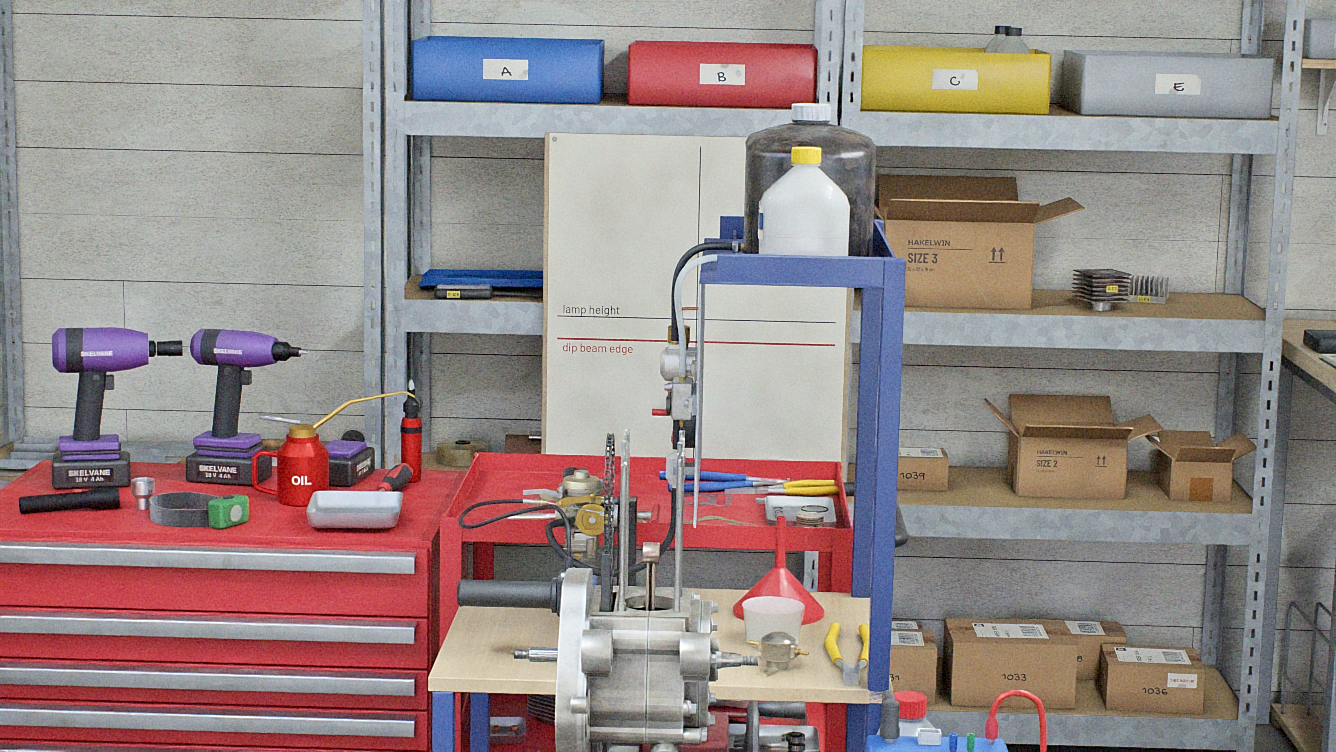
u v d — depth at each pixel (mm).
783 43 4814
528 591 2697
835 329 4557
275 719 3156
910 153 4911
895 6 4856
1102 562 5061
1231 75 4515
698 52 4537
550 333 4575
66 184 4976
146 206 4980
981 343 4583
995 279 4633
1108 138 4502
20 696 3190
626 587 2090
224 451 3453
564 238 4540
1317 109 4874
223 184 4966
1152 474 4975
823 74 4493
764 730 3414
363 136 4542
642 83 4552
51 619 3139
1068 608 5082
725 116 4516
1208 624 5070
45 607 3171
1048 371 4987
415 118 4535
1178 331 4567
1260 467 4609
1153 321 4565
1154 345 4573
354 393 5041
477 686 2682
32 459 4858
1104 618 5084
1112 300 4633
